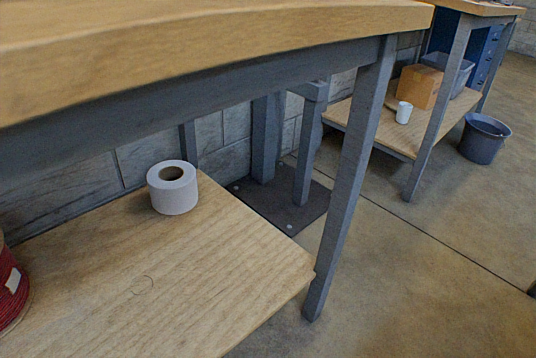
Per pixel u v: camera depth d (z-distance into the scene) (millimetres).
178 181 932
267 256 857
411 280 1083
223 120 1271
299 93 1114
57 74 140
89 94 157
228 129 1315
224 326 682
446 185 1575
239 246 881
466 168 1725
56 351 585
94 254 814
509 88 3224
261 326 927
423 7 406
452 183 1593
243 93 306
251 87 310
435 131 1217
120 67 163
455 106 1878
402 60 2297
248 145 1455
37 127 183
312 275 812
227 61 215
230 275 799
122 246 847
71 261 785
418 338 896
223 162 1386
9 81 125
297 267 831
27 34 136
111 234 879
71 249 818
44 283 718
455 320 943
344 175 622
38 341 596
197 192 1020
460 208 1426
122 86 169
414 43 2329
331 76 1535
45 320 638
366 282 1075
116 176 1025
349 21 294
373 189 1517
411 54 2380
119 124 227
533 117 2538
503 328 909
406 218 1356
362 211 1383
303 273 816
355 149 578
